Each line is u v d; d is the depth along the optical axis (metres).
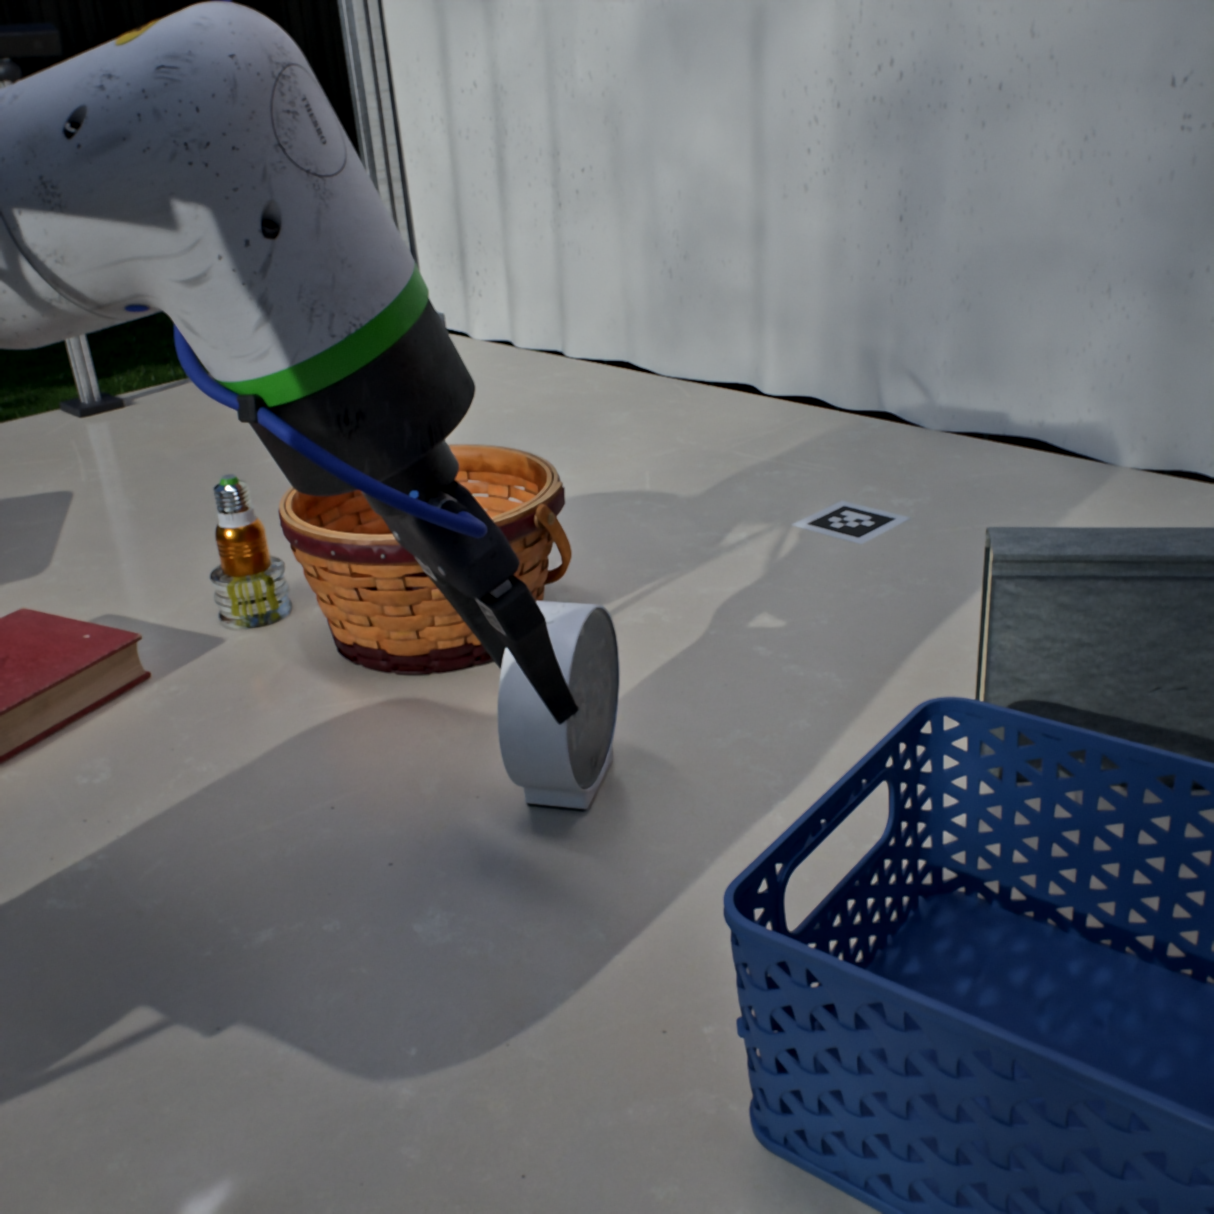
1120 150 1.128
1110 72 1.115
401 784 0.785
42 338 0.579
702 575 1.043
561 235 1.684
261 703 0.893
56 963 0.654
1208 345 1.136
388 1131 0.540
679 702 0.855
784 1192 0.500
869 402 1.423
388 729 0.848
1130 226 1.138
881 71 1.270
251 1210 0.509
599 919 0.656
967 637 0.913
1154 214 1.115
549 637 0.642
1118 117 1.121
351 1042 0.589
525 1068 0.567
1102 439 1.220
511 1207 0.502
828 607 0.973
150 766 0.826
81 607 1.069
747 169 1.447
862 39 1.265
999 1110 0.428
